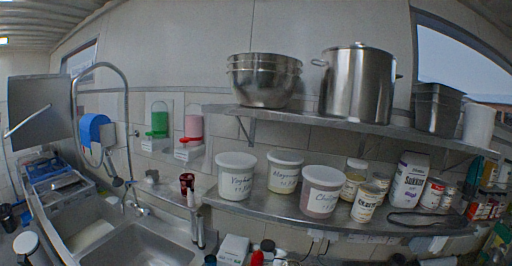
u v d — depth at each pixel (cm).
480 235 40.0
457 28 37.4
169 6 77.4
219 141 83.0
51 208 76.6
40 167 120.4
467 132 34.8
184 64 81.0
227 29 71.6
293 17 62.7
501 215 31.1
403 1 45.8
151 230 93.3
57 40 129.8
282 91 49.3
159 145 82.7
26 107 71.8
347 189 57.8
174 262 93.6
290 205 56.6
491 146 39.0
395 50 52.9
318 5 58.6
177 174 95.0
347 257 74.9
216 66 76.4
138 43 87.7
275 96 49.9
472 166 41.5
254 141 77.9
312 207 49.2
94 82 108.2
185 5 74.7
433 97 36.8
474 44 36.7
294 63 48.1
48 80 88.6
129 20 87.4
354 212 48.5
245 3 66.8
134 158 105.0
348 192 57.5
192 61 79.4
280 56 45.2
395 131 36.6
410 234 38.5
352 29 56.9
